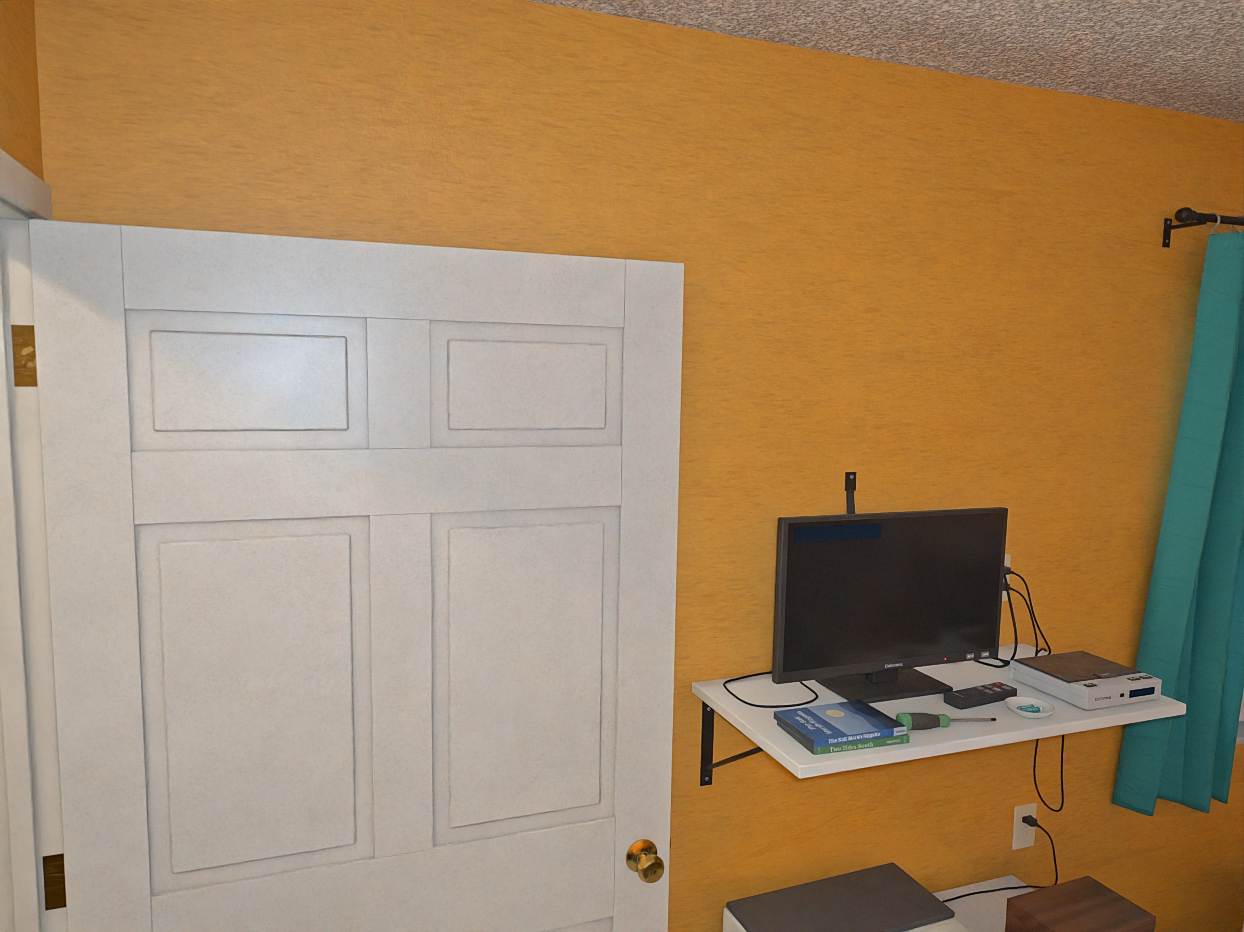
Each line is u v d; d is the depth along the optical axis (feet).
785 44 5.742
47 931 4.531
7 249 4.149
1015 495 6.854
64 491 4.221
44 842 4.481
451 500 4.884
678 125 5.547
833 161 5.964
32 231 4.061
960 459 6.625
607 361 5.139
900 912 5.773
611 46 5.340
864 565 5.701
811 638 5.618
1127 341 7.089
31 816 4.416
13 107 3.943
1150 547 7.439
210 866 4.653
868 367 6.246
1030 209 6.598
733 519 5.997
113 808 4.450
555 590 5.164
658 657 5.444
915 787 6.823
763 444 6.015
